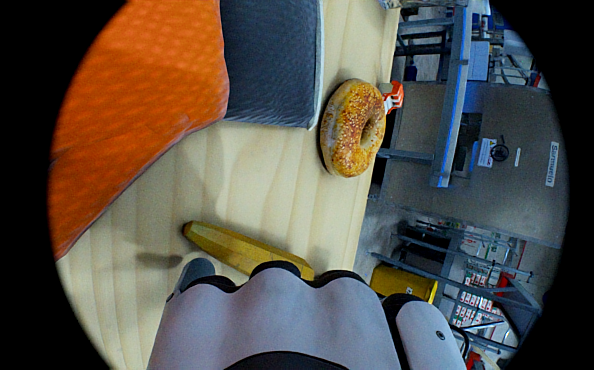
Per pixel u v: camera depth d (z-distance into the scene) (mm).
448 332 51
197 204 131
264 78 120
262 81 120
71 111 58
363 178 316
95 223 91
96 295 95
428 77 3964
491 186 1811
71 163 66
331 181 248
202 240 123
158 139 88
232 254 135
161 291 123
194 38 83
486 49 1782
